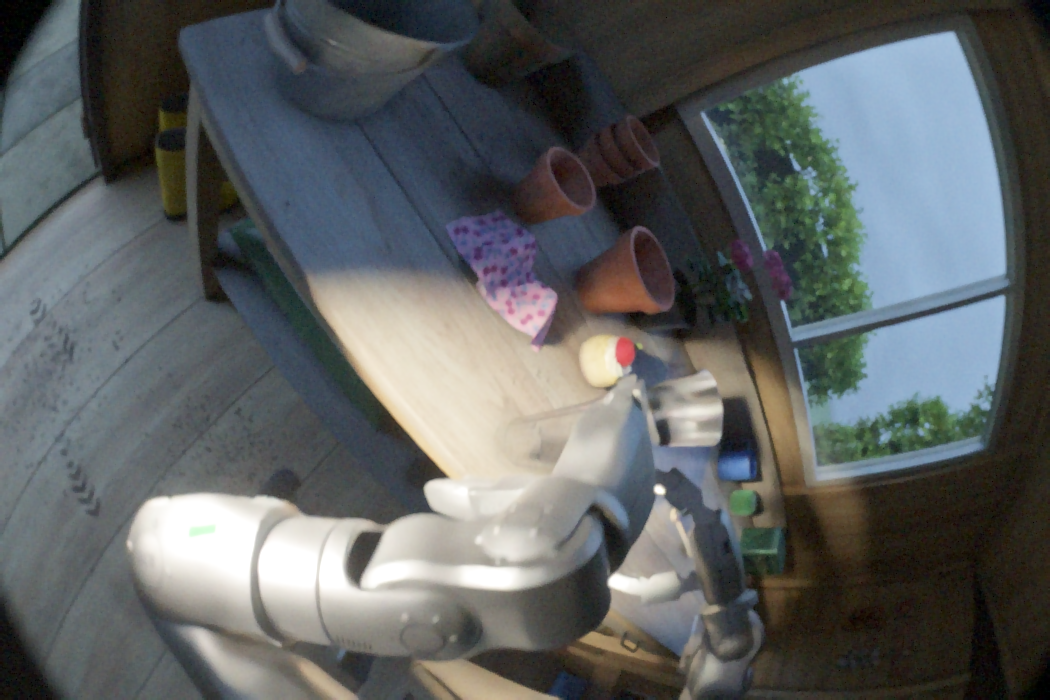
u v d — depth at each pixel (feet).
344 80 0.838
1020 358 1.184
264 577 0.318
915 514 2.568
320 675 0.327
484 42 1.432
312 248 0.953
